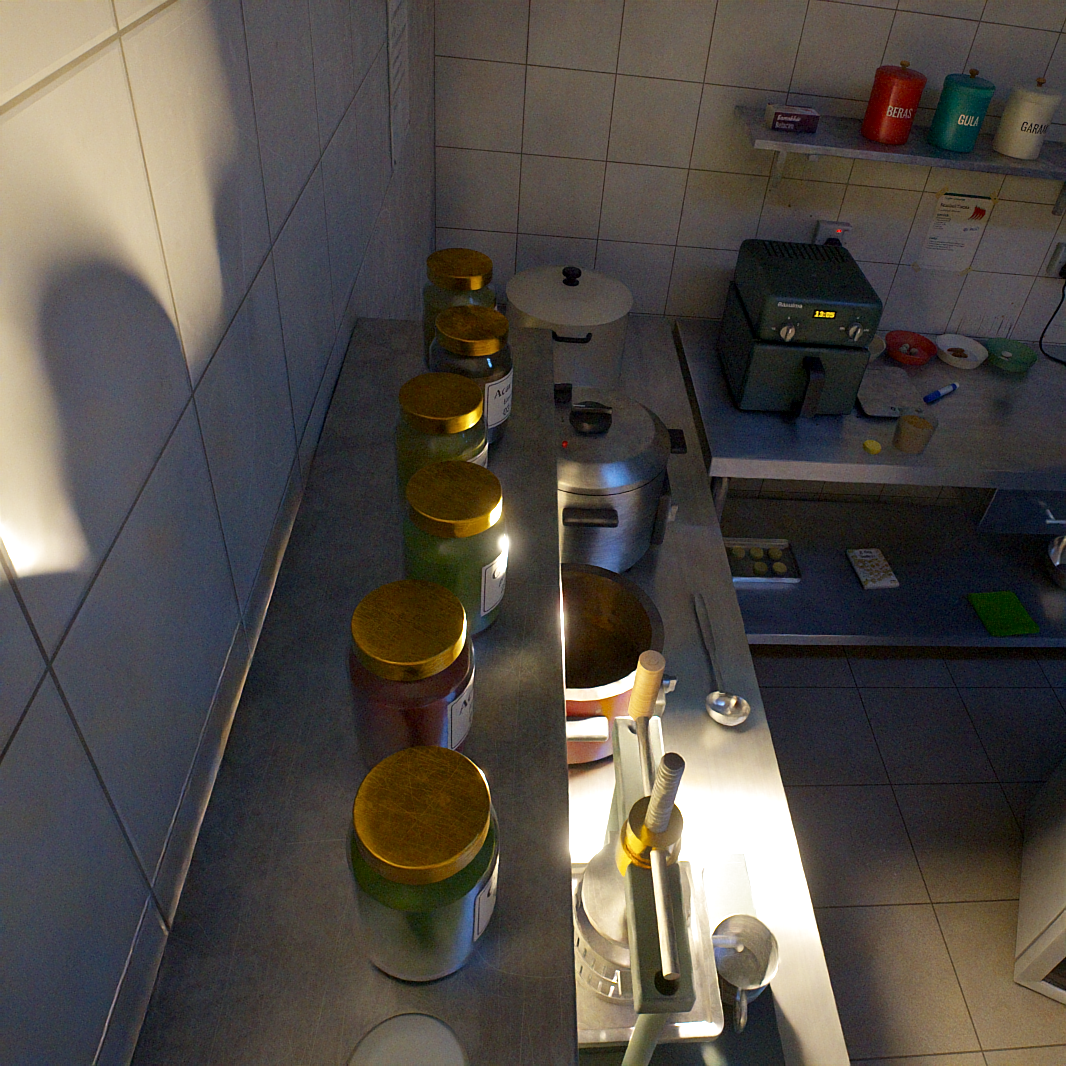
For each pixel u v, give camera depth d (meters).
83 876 0.395
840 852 2.036
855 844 2.057
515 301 1.872
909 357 2.259
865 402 2.074
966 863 2.049
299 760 0.597
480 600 0.677
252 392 0.639
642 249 2.211
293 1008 0.478
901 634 2.338
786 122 1.876
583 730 1.135
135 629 0.445
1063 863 1.803
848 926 1.900
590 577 1.317
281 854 0.545
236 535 0.615
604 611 1.347
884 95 1.853
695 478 1.797
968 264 2.307
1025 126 1.905
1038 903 1.855
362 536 0.773
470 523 0.625
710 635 1.453
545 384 0.998
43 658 0.353
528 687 0.668
